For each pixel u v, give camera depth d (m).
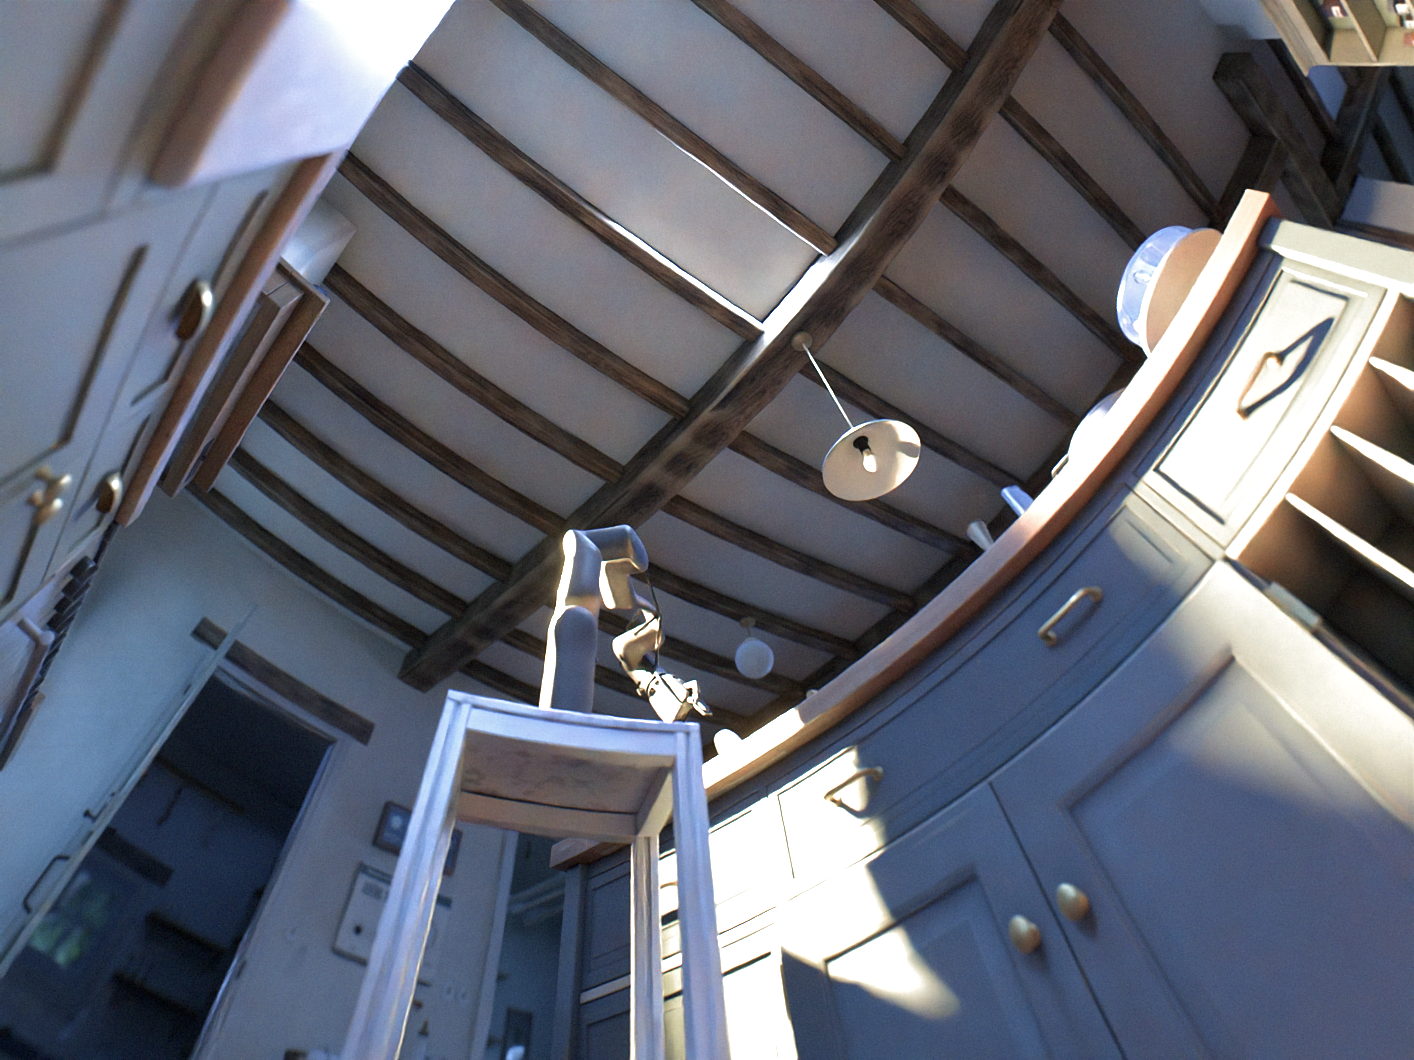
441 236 2.392
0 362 0.231
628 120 2.499
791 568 2.412
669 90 2.504
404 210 2.359
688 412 2.399
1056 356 2.568
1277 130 2.391
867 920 0.296
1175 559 0.427
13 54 0.170
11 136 0.187
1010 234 2.555
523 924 2.278
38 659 0.359
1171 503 0.485
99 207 0.270
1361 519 0.377
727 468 2.511
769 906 0.372
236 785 2.308
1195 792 0.223
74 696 1.135
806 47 2.522
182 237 0.394
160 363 0.484
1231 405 0.502
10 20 0.162
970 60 2.430
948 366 2.546
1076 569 0.527
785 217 2.403
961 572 2.405
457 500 2.469
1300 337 0.468
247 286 0.557
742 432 2.467
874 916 0.296
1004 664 0.490
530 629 2.476
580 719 0.505
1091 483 0.596
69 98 0.216
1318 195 2.409
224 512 2.321
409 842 0.299
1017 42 2.324
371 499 2.343
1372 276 0.409
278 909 0.897
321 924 0.919
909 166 2.325
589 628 0.764
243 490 2.426
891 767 0.464
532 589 2.256
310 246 1.975
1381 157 2.682
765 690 2.403
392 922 0.223
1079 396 2.575
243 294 0.557
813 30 2.523
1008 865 0.272
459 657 2.238
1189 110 2.596
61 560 0.424
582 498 2.489
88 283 0.299
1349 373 0.384
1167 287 0.738
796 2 2.521
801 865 0.405
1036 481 2.498
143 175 0.302
